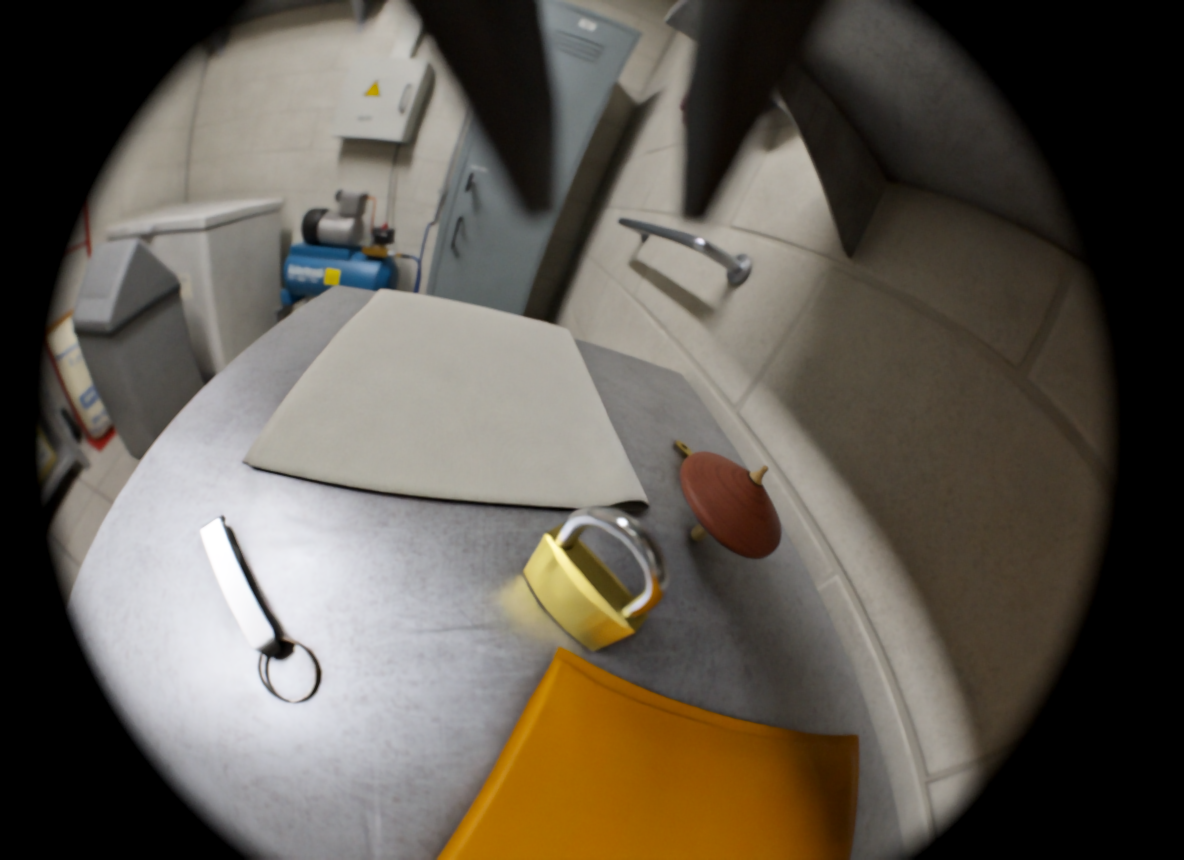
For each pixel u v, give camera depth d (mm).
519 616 118
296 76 407
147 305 276
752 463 316
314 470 119
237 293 719
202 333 624
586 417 250
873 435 188
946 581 100
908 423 157
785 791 58
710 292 427
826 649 146
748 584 177
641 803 57
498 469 173
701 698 107
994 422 86
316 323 208
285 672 56
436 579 115
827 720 99
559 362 309
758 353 330
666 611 144
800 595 183
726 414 369
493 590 122
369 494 130
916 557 130
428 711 73
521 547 145
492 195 835
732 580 175
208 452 90
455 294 1050
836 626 173
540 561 118
